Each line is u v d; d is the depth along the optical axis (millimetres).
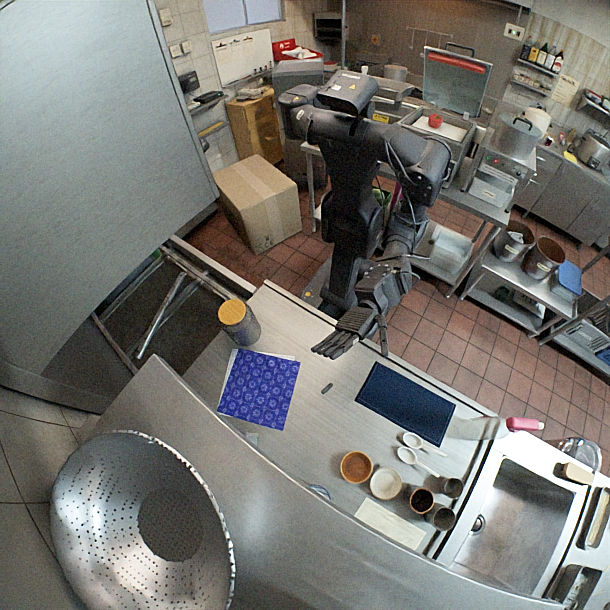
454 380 1583
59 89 203
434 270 1810
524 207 2278
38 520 167
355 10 2089
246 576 192
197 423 282
